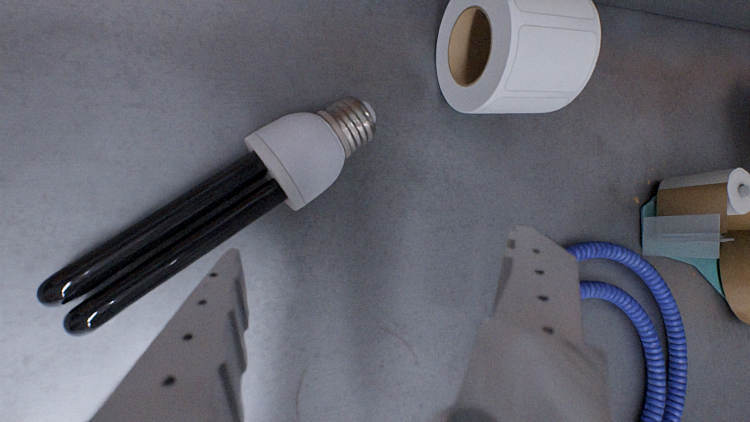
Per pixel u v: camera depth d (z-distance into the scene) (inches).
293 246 8.55
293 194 7.16
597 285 11.19
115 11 7.57
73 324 6.23
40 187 6.98
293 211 8.60
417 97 9.91
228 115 8.22
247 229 8.22
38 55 7.08
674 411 12.09
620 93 12.69
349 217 9.06
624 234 12.36
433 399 9.57
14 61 6.95
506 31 7.72
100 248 6.40
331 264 8.84
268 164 6.88
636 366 12.20
